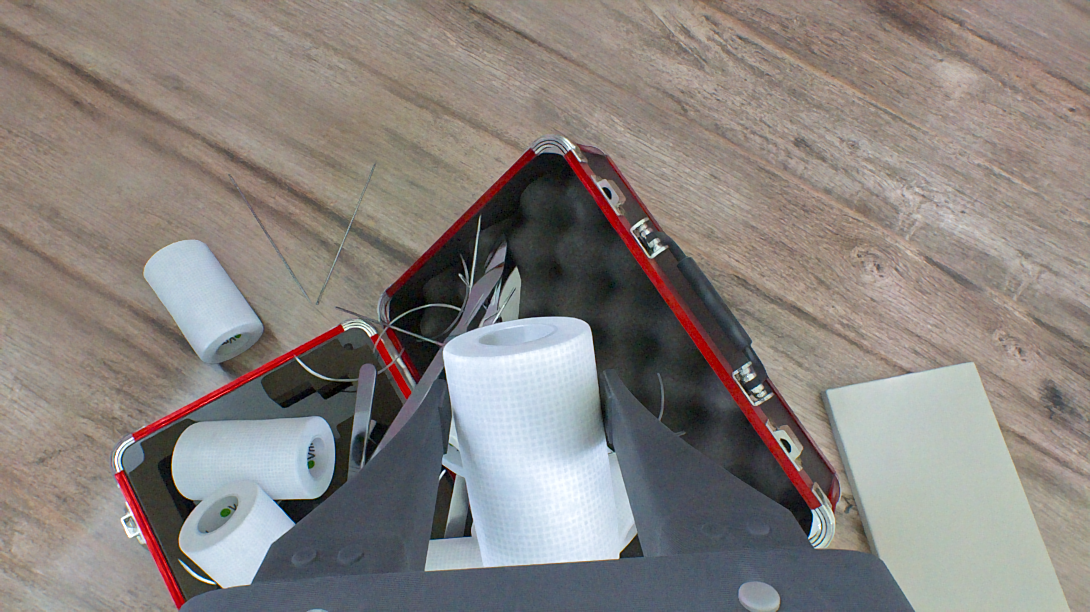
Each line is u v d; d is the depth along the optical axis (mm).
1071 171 578
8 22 506
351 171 500
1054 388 511
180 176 483
